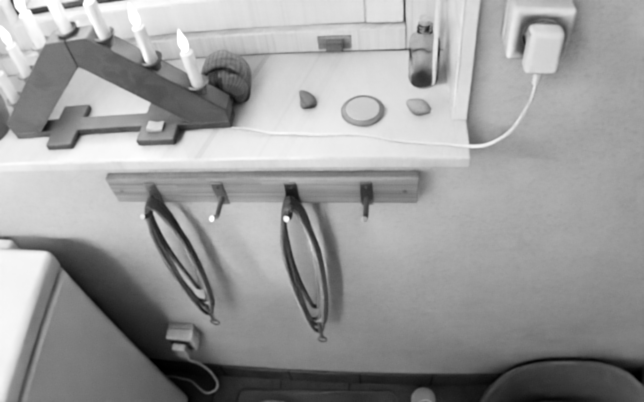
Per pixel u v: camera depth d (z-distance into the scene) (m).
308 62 0.765
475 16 0.542
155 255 1.042
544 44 0.493
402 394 1.499
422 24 0.638
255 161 0.672
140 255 1.049
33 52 0.820
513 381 1.282
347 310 1.158
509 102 0.648
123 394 1.130
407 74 0.727
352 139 0.667
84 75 0.820
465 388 1.484
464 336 1.225
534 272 0.969
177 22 0.763
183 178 0.810
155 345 1.466
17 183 0.888
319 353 1.382
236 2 0.728
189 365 1.551
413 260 0.968
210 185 0.815
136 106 0.756
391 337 1.259
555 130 0.677
